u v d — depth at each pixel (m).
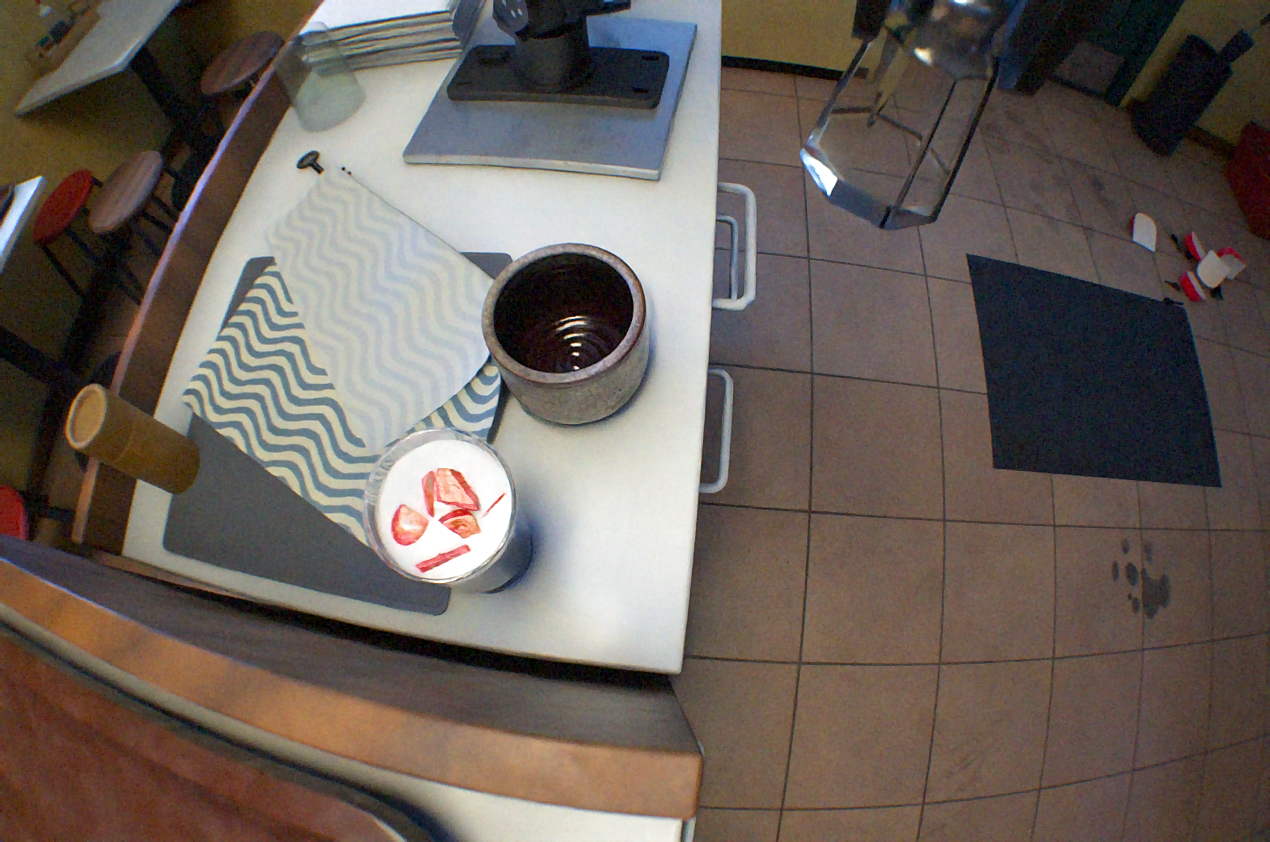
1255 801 0.906
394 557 0.264
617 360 0.327
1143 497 1.252
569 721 0.166
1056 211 1.555
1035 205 1.561
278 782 0.142
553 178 0.469
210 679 0.139
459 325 0.421
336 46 0.470
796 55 1.639
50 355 1.406
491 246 0.449
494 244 0.450
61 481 1.398
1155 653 1.115
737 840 1.075
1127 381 1.356
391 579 0.368
